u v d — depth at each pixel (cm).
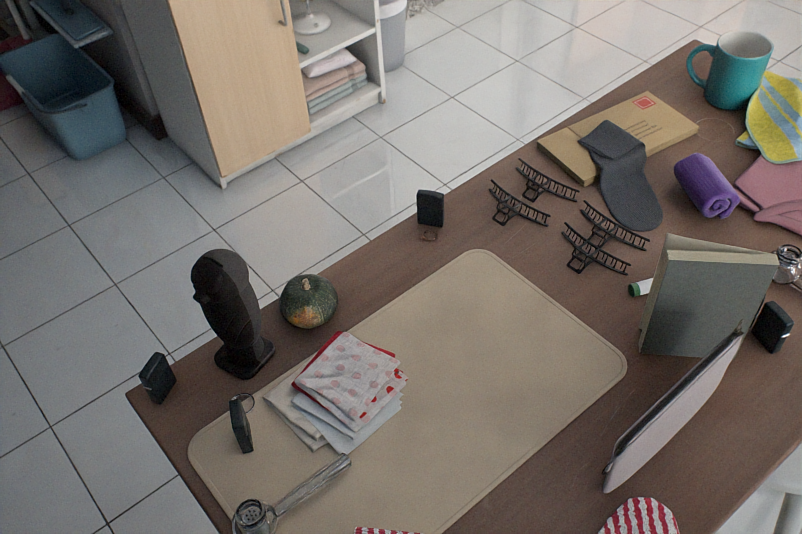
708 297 82.2
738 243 101.7
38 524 158.6
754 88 117.6
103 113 231.4
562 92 248.0
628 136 113.6
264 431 86.1
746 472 80.3
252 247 208.5
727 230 103.4
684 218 105.3
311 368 88.7
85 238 214.2
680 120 117.4
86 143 233.8
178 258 207.2
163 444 86.0
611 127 115.1
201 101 200.1
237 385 90.8
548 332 93.3
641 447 76.1
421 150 232.3
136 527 156.9
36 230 217.4
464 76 256.9
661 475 80.5
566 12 280.2
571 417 85.3
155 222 217.1
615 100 123.8
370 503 79.8
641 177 110.8
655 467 81.1
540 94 248.0
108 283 202.4
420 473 81.7
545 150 115.1
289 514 79.5
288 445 84.8
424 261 102.5
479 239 104.7
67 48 249.9
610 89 247.7
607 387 87.7
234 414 81.2
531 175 112.8
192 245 210.2
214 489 81.8
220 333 86.4
